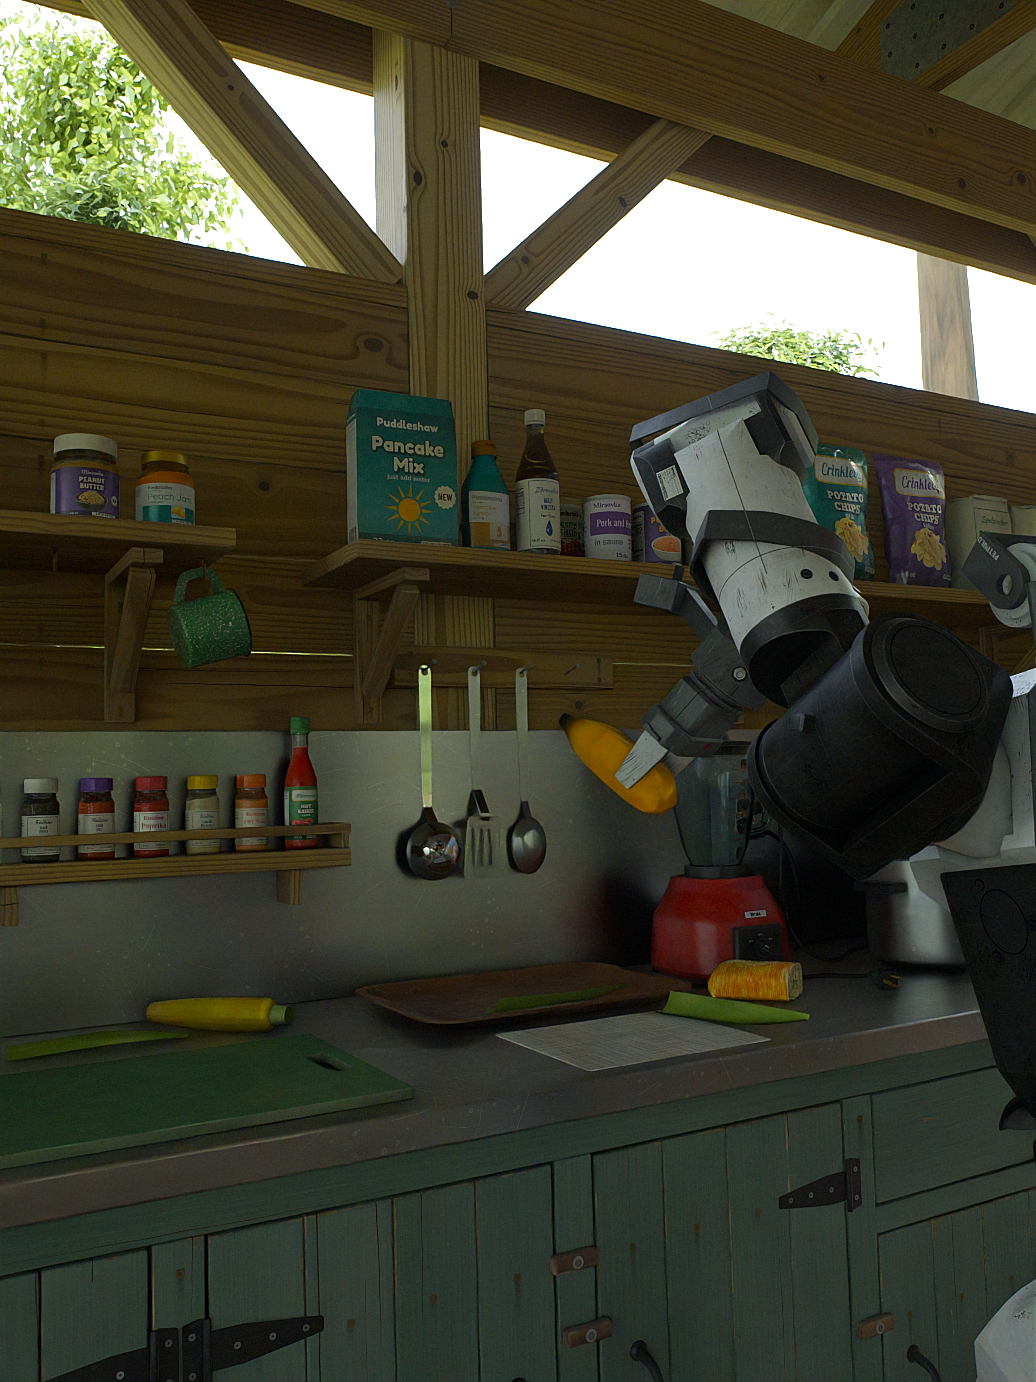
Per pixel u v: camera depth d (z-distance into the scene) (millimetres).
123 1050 1358
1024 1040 772
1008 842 736
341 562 1554
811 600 768
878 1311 1363
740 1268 1271
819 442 2249
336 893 1675
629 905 1919
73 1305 943
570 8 1997
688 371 2104
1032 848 717
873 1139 1384
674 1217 1235
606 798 1915
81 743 1523
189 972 1565
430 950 1739
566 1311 1162
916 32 2466
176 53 1712
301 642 1702
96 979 1506
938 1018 1412
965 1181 1452
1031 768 724
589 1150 1191
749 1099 1297
